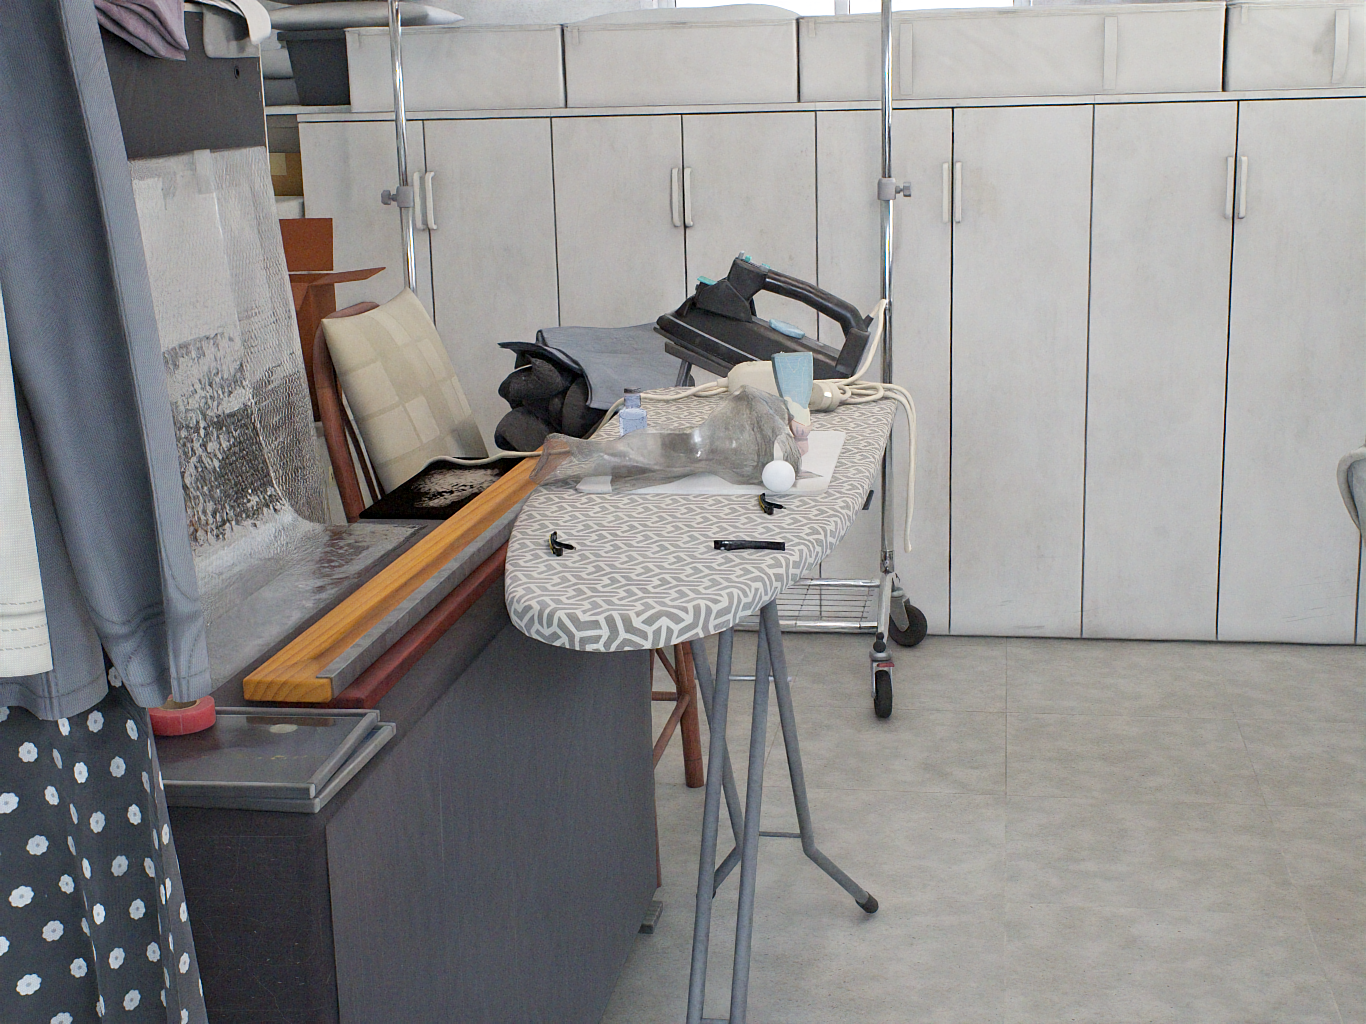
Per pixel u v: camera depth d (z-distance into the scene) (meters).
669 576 1.683
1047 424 4.216
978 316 4.185
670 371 3.013
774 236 4.218
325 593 2.167
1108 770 3.522
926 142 4.116
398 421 2.999
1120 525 4.241
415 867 1.738
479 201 4.310
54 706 1.129
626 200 4.254
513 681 2.073
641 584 1.659
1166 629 4.279
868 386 2.598
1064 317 4.155
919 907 2.968
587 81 4.230
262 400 2.557
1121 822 3.280
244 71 2.666
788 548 1.770
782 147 4.170
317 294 3.325
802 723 3.817
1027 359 4.190
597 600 1.612
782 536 1.817
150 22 2.279
